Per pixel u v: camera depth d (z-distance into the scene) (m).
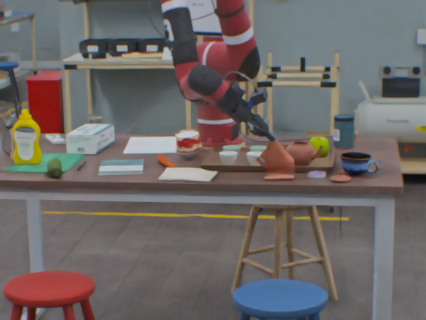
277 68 6.372
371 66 6.648
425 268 4.955
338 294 4.645
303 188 3.457
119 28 6.847
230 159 3.702
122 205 6.185
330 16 6.610
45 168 3.759
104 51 6.628
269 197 3.519
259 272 4.960
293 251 4.730
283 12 6.651
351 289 4.703
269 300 3.282
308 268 4.999
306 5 6.617
